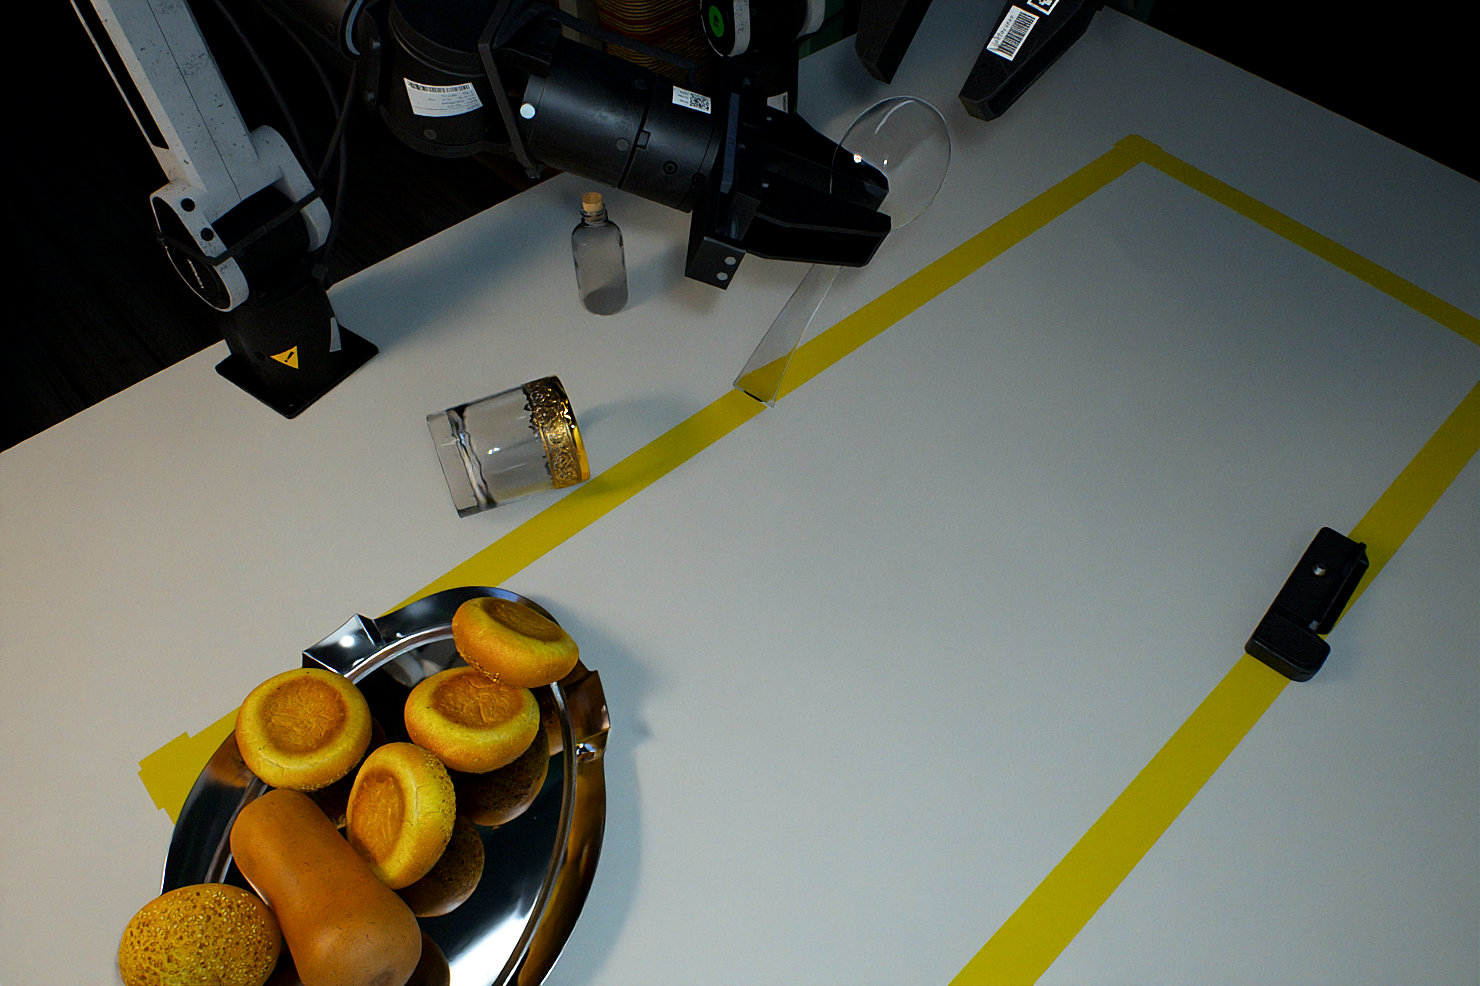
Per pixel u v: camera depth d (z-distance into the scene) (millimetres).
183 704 637
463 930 555
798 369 818
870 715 637
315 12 469
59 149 2430
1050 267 898
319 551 709
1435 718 636
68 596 684
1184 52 1126
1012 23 504
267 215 702
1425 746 624
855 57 1109
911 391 805
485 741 571
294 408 784
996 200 956
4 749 616
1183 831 592
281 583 692
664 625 675
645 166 494
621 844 587
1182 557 711
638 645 666
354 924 495
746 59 926
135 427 778
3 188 2336
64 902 561
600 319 853
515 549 711
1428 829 592
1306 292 882
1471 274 901
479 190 2325
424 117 480
